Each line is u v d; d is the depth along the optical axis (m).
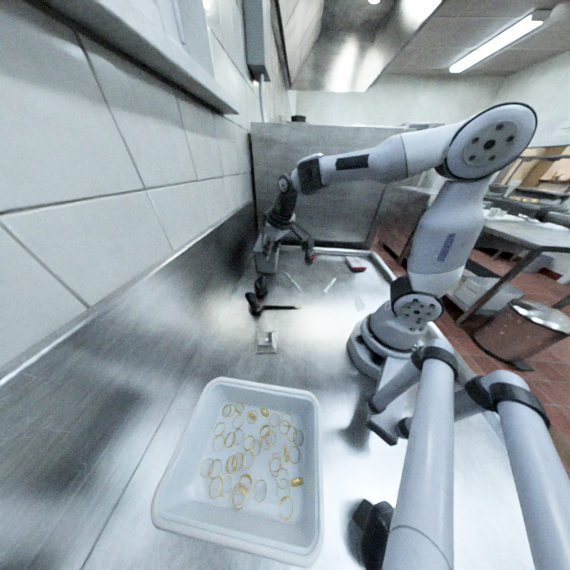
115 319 0.205
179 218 0.331
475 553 0.205
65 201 0.169
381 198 0.773
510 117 0.145
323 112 3.519
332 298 0.587
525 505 0.071
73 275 0.179
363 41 1.573
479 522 0.223
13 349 0.143
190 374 0.363
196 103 0.356
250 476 0.244
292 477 0.248
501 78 3.055
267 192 0.792
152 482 0.241
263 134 0.663
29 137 0.143
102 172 0.198
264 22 0.569
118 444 0.221
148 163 0.256
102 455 0.202
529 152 3.633
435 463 0.073
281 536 0.182
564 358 1.326
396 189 2.656
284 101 1.718
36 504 0.150
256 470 0.253
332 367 0.387
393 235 2.647
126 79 0.216
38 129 0.148
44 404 0.150
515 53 2.450
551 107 2.461
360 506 0.229
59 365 0.158
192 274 0.353
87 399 0.182
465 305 1.523
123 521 0.214
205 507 0.213
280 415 0.309
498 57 2.551
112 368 0.206
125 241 0.230
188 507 0.204
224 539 0.168
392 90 3.253
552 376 1.205
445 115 3.399
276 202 0.325
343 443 0.282
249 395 0.297
